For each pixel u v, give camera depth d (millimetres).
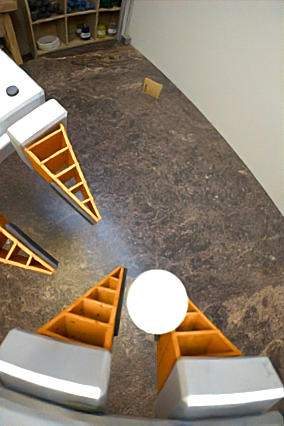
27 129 67
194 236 500
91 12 1218
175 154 565
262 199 604
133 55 675
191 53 527
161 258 461
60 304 377
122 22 598
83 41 1513
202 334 52
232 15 347
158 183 520
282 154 495
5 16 709
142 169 521
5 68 63
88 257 421
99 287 69
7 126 69
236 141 607
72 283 396
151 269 447
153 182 517
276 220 594
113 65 628
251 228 556
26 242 73
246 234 545
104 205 465
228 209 554
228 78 490
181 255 476
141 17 556
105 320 62
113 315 55
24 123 66
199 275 472
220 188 569
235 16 344
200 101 627
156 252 463
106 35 1622
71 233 427
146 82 574
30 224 409
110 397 339
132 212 478
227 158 616
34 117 68
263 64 385
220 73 499
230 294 477
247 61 412
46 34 1363
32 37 1144
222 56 457
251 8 303
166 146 566
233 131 593
